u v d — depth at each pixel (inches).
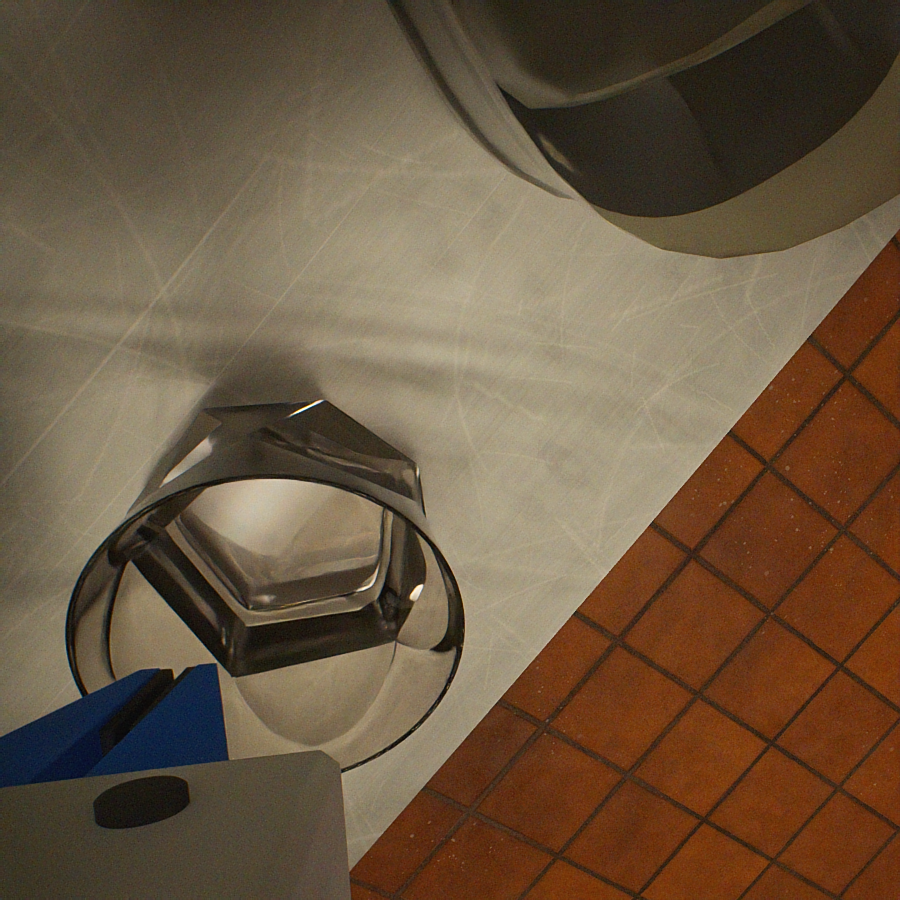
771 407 54.35
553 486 14.74
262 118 12.04
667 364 14.57
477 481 14.37
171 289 12.41
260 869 2.96
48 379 12.40
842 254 14.77
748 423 54.29
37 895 2.90
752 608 58.86
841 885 69.56
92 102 11.57
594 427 14.59
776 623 59.78
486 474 14.37
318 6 11.82
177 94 11.75
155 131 11.81
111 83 11.56
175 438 13.02
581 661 56.69
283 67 11.93
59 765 6.11
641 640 57.37
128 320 12.40
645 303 14.14
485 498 14.50
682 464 15.24
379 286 13.04
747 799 64.19
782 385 54.06
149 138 11.82
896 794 67.97
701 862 64.96
